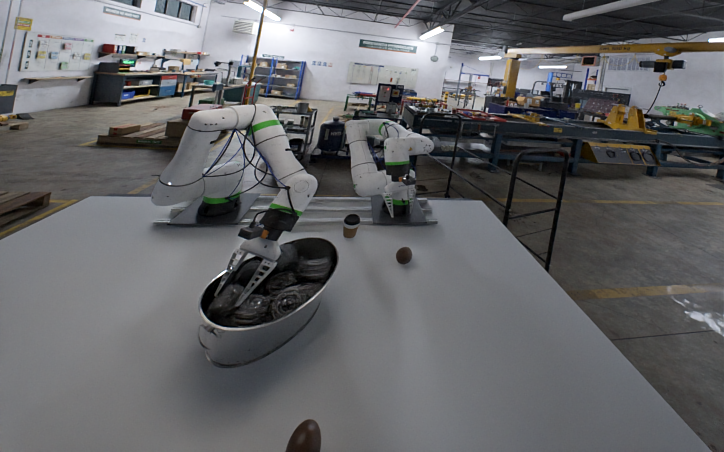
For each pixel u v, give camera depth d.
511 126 3.993
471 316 0.758
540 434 0.517
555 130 4.128
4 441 0.438
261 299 0.652
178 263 0.837
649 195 3.548
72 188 2.301
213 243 0.940
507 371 0.624
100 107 5.148
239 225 1.053
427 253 1.004
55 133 3.544
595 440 0.517
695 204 3.401
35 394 0.499
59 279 0.739
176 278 0.781
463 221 1.254
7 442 0.437
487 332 0.715
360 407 0.530
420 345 0.662
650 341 1.429
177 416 0.489
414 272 0.902
